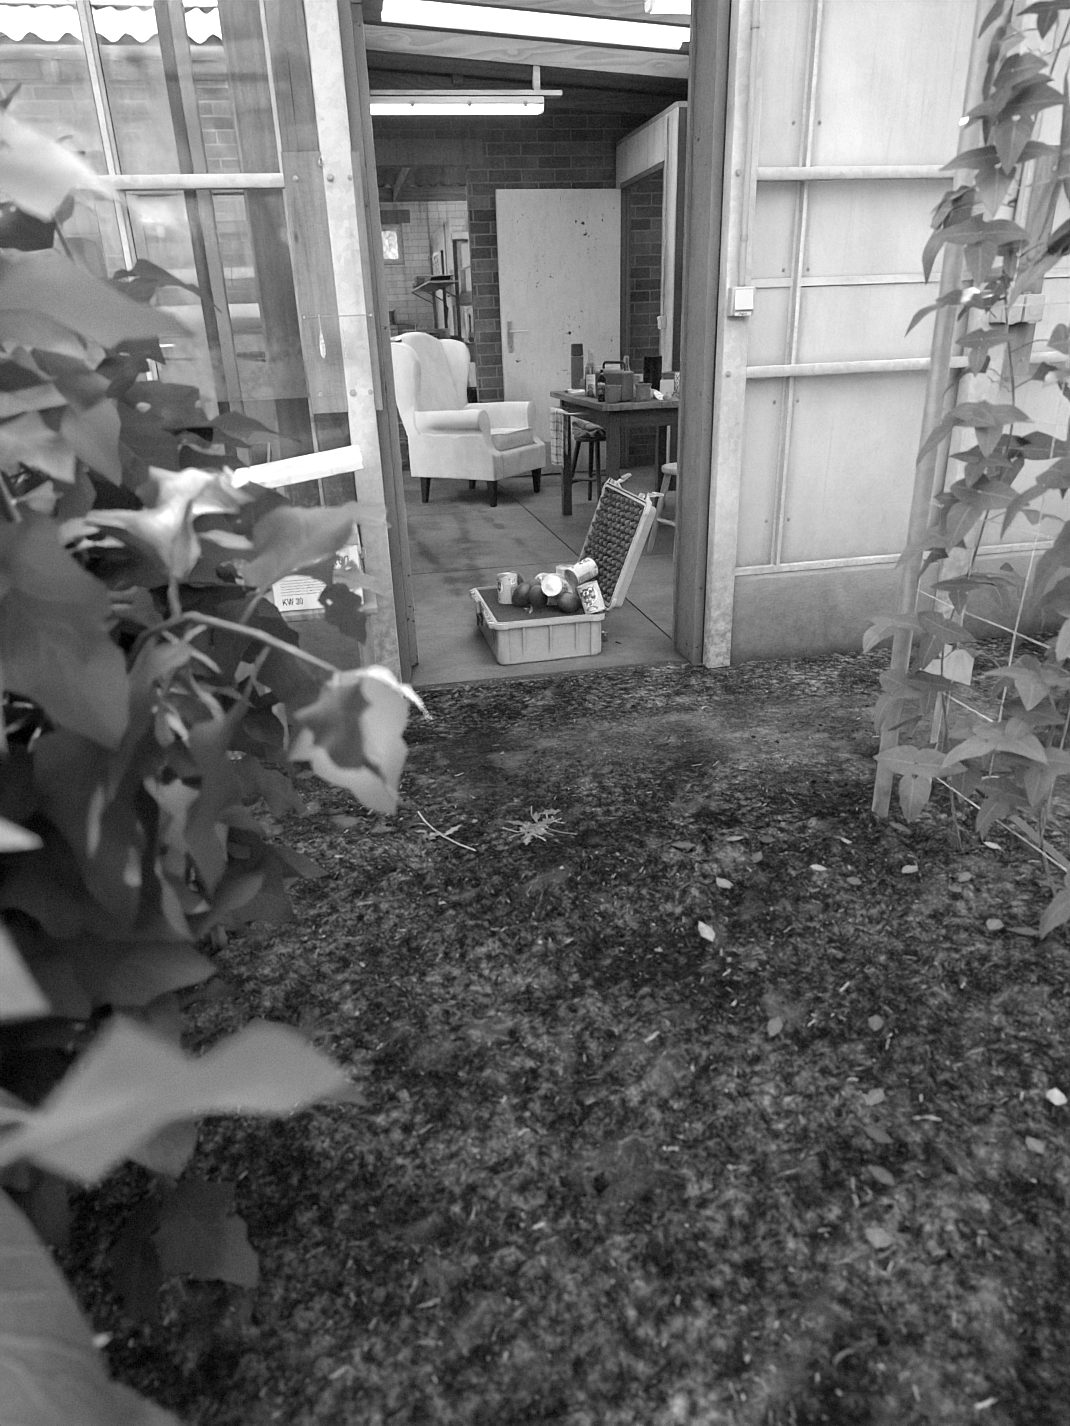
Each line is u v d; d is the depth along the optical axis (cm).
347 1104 133.2
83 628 70.0
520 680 312.4
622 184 678.2
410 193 1235.5
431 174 1224.6
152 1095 28.5
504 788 240.6
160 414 123.8
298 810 168.5
